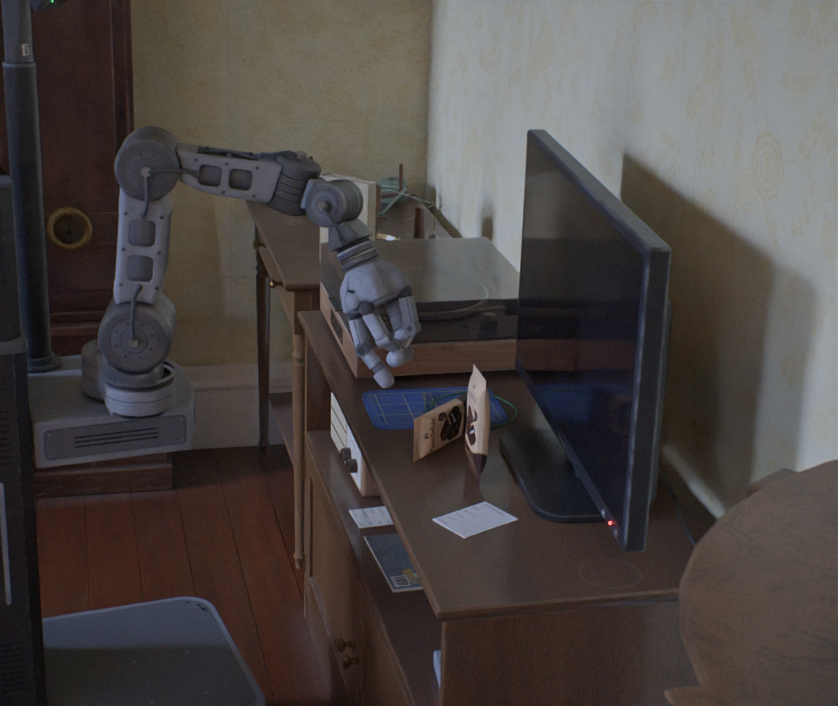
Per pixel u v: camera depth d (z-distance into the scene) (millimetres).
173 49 4001
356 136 4184
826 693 1177
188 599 3058
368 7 4074
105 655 2854
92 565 3705
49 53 3701
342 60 4106
